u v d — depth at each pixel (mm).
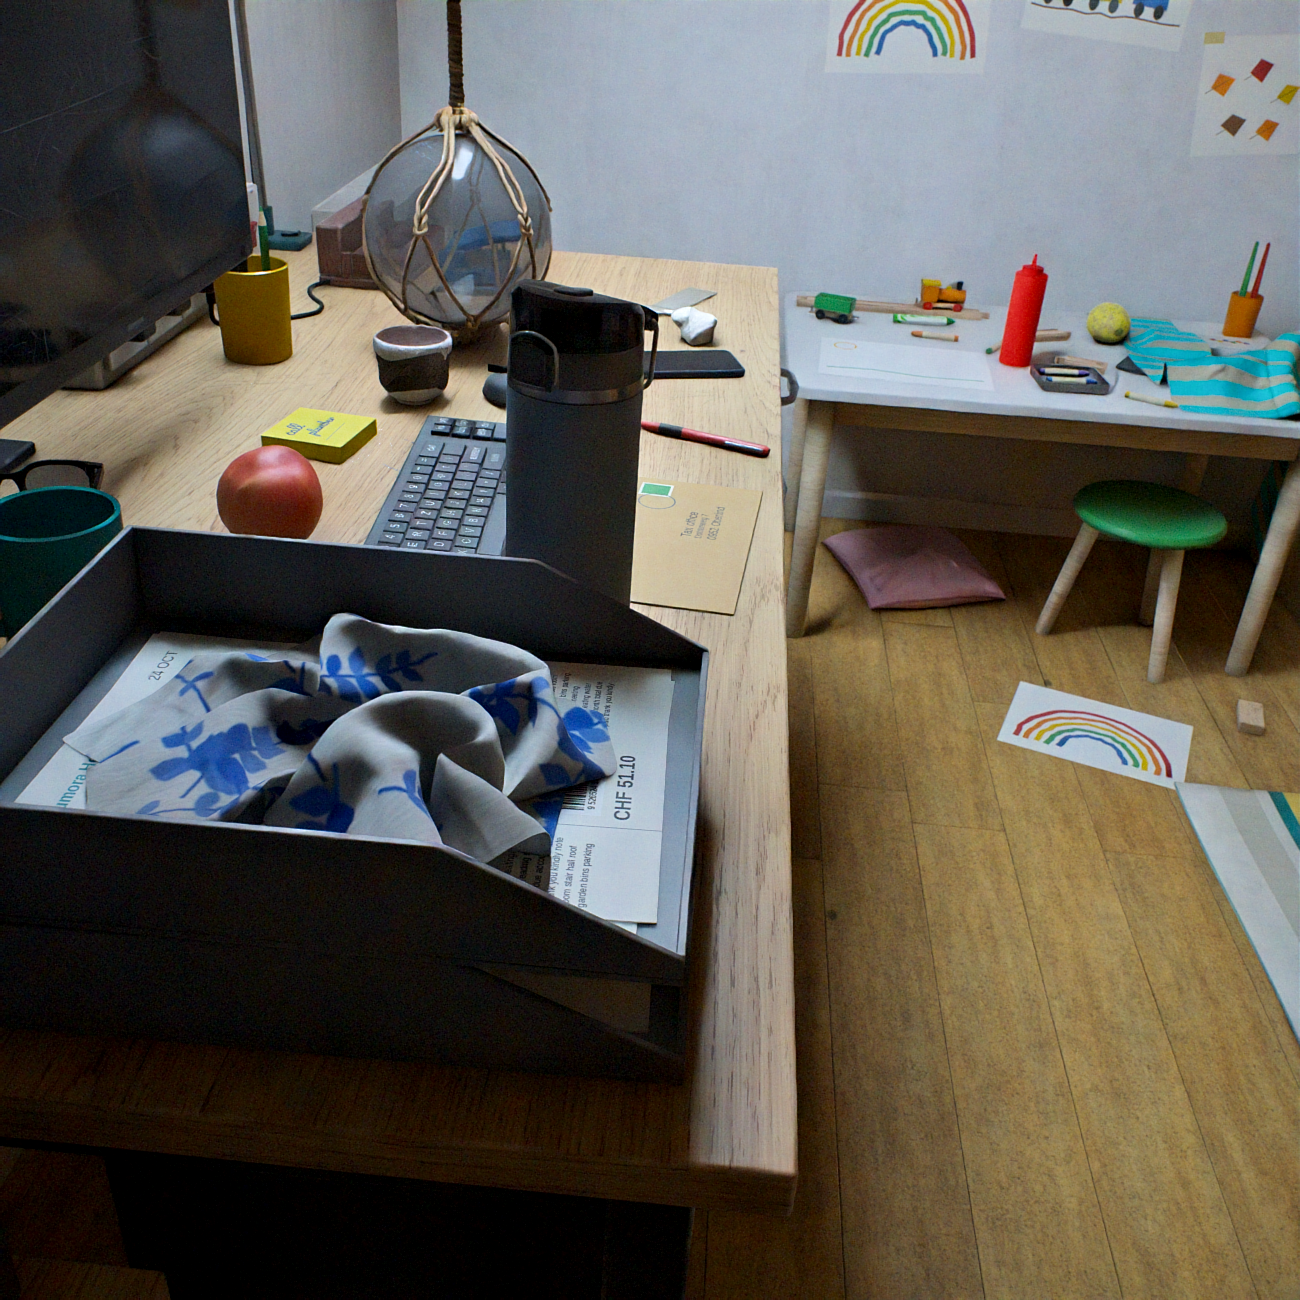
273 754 644
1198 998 1668
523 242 1330
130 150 972
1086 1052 1578
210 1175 695
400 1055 569
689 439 1231
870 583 2516
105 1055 564
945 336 2392
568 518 759
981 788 2038
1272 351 2216
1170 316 2633
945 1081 1526
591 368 715
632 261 1807
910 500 2864
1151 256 2577
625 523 781
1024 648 2433
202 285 1127
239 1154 550
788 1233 1341
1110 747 2158
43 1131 552
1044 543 2843
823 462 2236
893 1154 1433
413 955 537
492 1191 589
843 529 2845
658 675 733
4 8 793
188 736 637
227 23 1129
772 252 2628
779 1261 1313
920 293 2647
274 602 749
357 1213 708
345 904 525
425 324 1414
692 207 2595
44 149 853
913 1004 1630
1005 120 2472
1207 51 2387
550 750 621
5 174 810
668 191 2583
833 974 1667
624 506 774
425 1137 538
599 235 2636
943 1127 1468
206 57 1092
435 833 567
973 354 2329
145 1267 748
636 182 2579
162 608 756
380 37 2362
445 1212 702
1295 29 2360
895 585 2508
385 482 1108
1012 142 2491
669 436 1239
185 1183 700
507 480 777
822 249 2617
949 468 2832
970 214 2563
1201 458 2666
